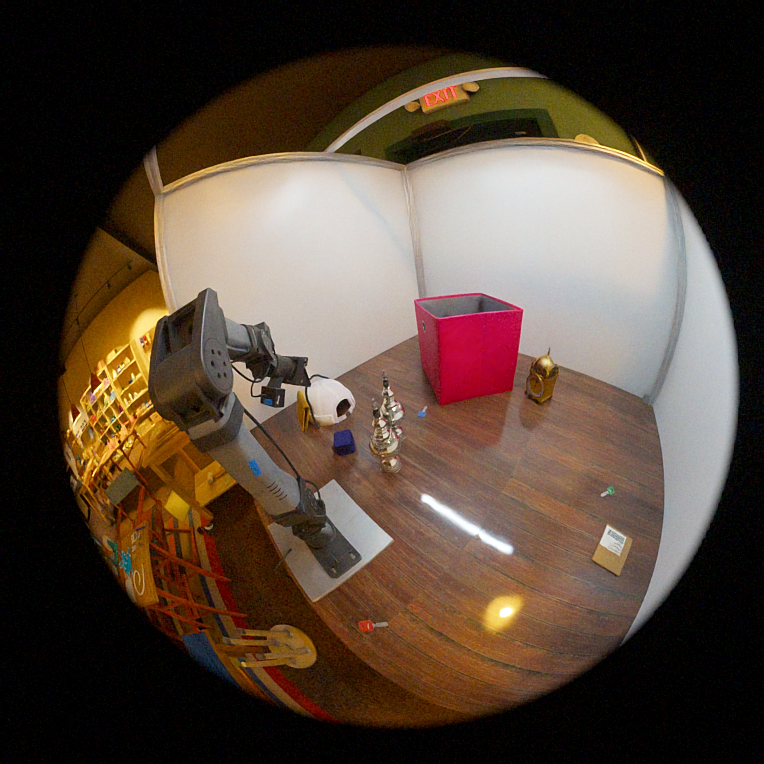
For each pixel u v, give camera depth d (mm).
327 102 448
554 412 539
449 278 937
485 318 514
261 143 705
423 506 396
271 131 592
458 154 500
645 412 401
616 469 316
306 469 510
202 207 275
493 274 771
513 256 664
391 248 860
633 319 399
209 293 147
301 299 673
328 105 494
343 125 749
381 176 650
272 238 507
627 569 108
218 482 1223
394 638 170
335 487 446
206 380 129
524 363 790
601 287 458
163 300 2057
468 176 558
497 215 602
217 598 506
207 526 961
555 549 243
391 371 875
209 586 562
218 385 144
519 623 146
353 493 442
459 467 463
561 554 229
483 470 443
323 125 788
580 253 458
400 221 830
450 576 264
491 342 555
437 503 397
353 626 191
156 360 110
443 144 665
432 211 778
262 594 666
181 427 131
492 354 575
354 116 644
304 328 722
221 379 153
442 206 730
